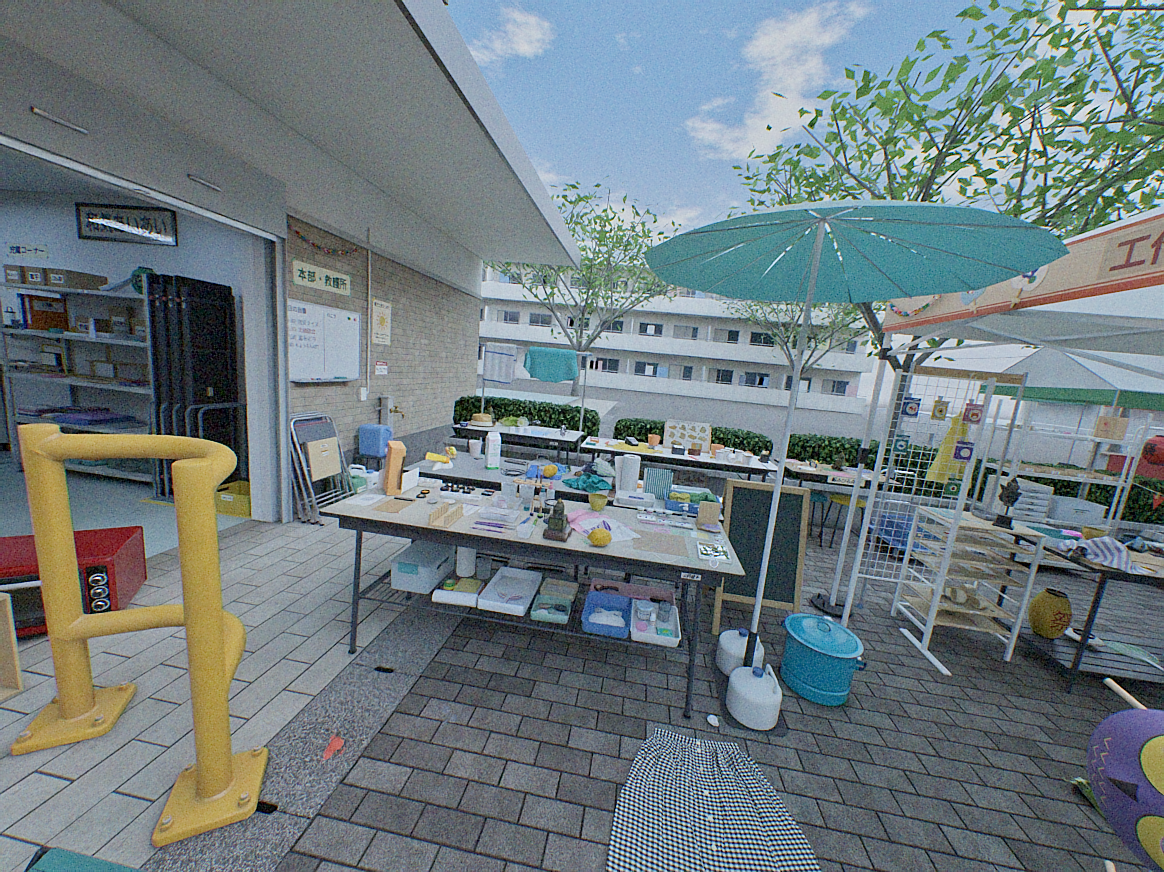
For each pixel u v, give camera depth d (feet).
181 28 6.975
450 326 18.878
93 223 12.432
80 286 11.642
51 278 11.379
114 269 12.604
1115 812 1.520
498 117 9.325
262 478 10.551
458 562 7.195
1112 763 1.535
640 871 3.989
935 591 7.789
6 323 12.848
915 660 7.666
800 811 4.724
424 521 5.942
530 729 5.432
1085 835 4.771
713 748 5.400
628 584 7.265
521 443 15.810
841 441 14.312
